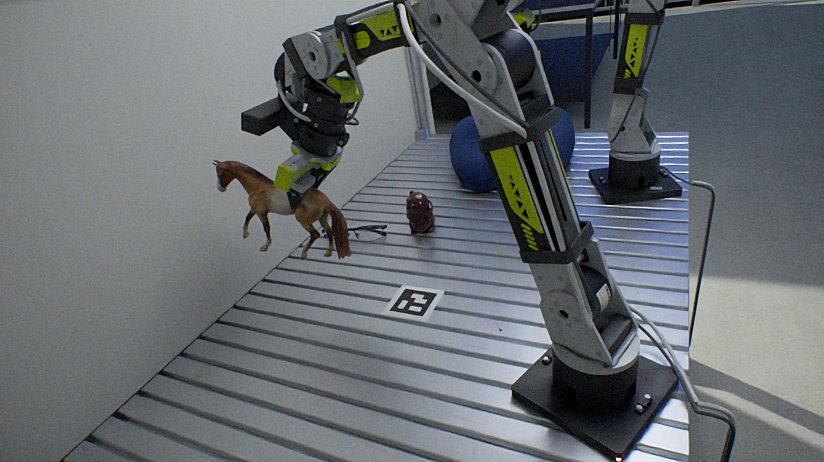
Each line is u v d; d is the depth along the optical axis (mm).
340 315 803
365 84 1201
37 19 573
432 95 3698
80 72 619
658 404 546
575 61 3840
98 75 639
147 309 731
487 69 435
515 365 659
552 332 544
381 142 1294
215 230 830
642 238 845
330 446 588
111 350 687
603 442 516
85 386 660
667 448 515
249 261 907
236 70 840
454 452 553
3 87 549
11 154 561
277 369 718
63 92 604
